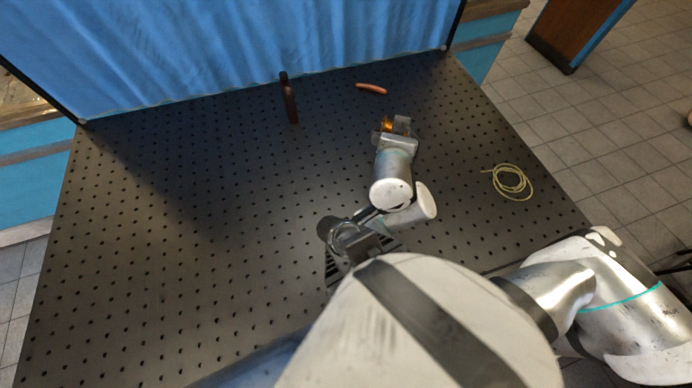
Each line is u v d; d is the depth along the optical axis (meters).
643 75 2.557
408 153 0.661
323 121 1.108
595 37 2.260
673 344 0.324
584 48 2.359
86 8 0.837
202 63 1.072
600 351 0.386
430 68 1.262
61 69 0.966
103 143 1.066
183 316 0.755
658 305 0.340
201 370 0.692
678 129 2.228
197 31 0.979
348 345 0.096
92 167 1.010
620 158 2.094
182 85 1.138
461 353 0.094
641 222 1.833
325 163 1.005
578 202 1.913
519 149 1.024
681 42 2.798
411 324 0.106
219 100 1.176
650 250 1.739
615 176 2.015
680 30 2.900
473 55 1.853
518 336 0.108
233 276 0.807
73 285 0.801
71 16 0.836
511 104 2.394
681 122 2.265
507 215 0.892
